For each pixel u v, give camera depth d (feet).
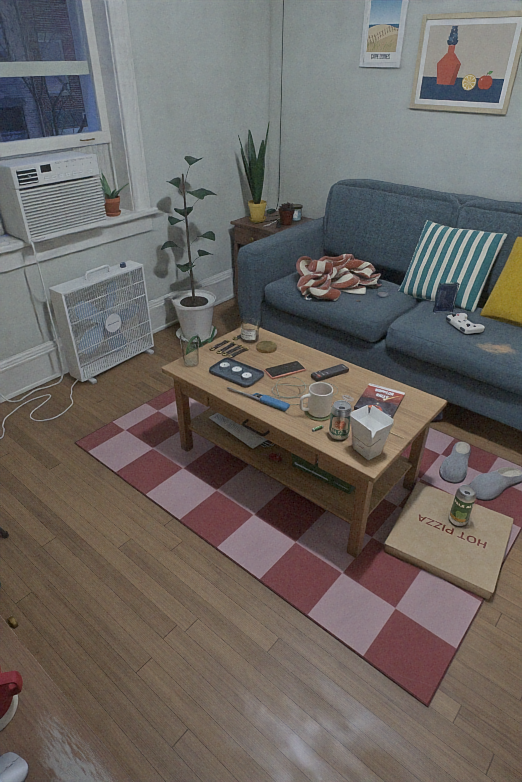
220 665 4.752
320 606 5.237
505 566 5.670
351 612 5.182
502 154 8.175
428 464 7.039
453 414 8.042
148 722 4.348
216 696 4.524
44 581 5.501
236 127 10.108
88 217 8.094
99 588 5.431
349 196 9.224
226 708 4.442
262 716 4.389
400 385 6.183
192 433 7.602
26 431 7.667
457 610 5.202
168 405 8.201
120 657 4.814
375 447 4.966
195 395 6.478
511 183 8.269
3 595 5.359
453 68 8.071
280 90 10.257
